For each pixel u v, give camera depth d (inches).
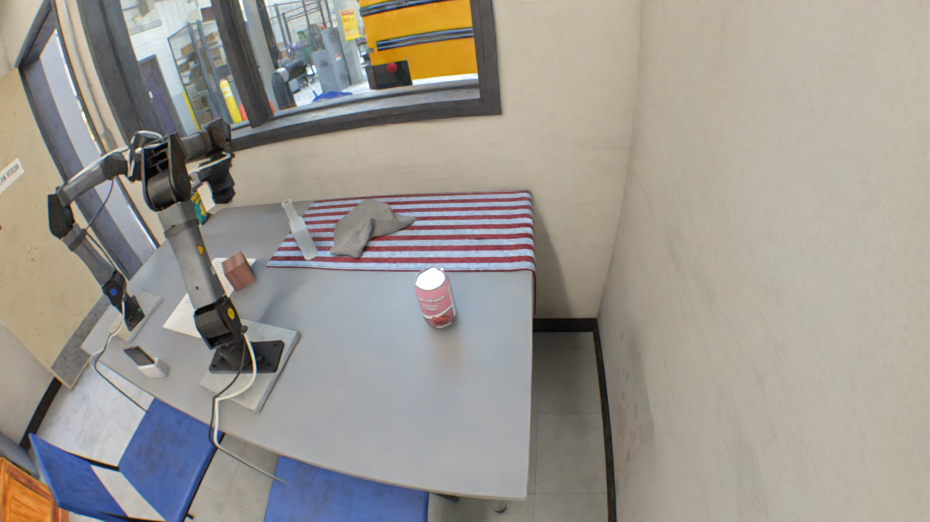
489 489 15.79
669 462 20.45
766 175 12.07
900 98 3.77
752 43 11.13
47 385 43.70
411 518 22.76
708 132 17.38
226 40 31.91
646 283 30.36
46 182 43.96
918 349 3.43
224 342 20.97
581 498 35.39
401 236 34.34
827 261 8.18
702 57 16.39
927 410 2.50
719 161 16.47
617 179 36.99
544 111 33.26
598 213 40.42
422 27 101.77
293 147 39.66
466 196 38.77
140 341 26.07
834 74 6.52
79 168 55.96
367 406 20.54
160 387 21.64
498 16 27.59
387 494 24.51
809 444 7.48
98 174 20.81
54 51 40.29
